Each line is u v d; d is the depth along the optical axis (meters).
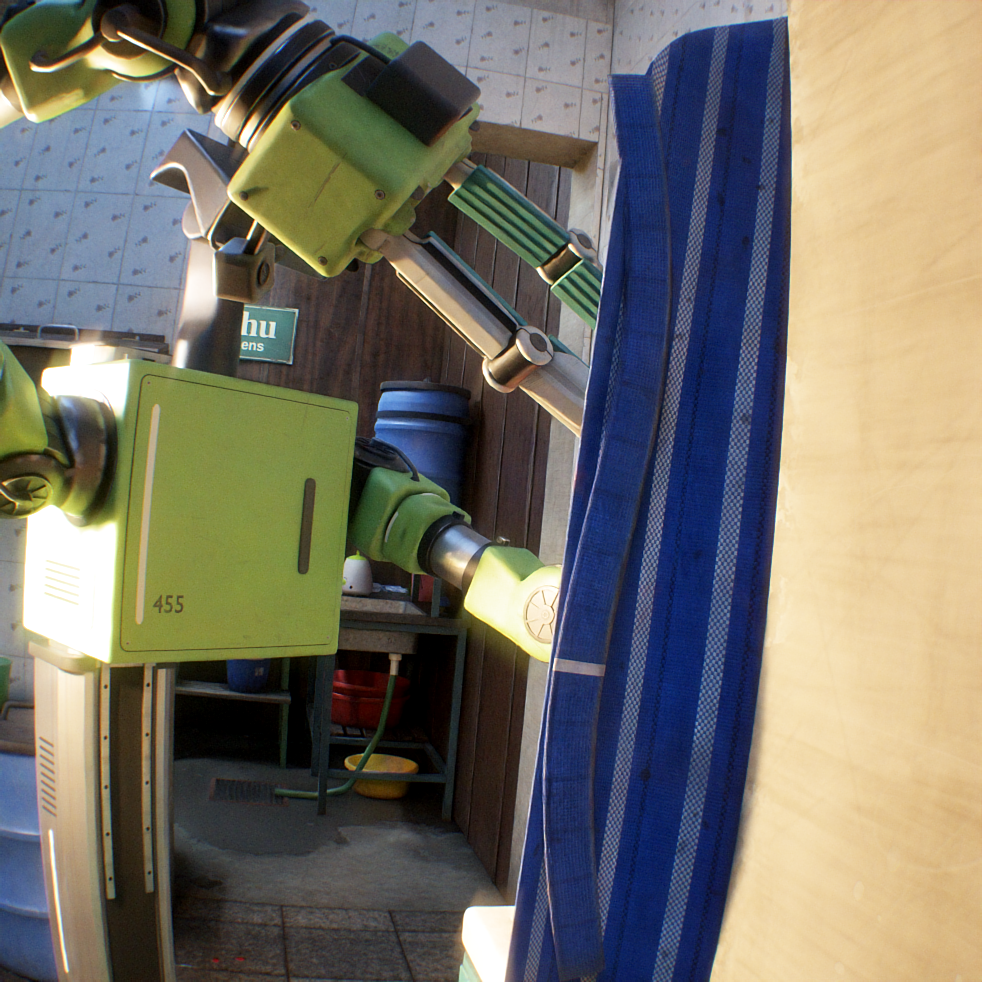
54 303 2.082
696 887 0.294
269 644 0.945
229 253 0.429
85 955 0.969
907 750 0.189
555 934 0.282
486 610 0.958
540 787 0.293
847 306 0.230
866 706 0.207
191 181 0.868
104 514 0.807
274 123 0.340
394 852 3.004
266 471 0.931
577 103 2.397
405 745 3.888
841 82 0.232
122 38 0.326
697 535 0.309
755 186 0.306
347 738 3.839
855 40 0.224
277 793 3.444
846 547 0.223
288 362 4.419
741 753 0.294
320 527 0.994
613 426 0.291
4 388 0.682
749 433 0.306
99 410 0.810
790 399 0.256
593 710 0.283
